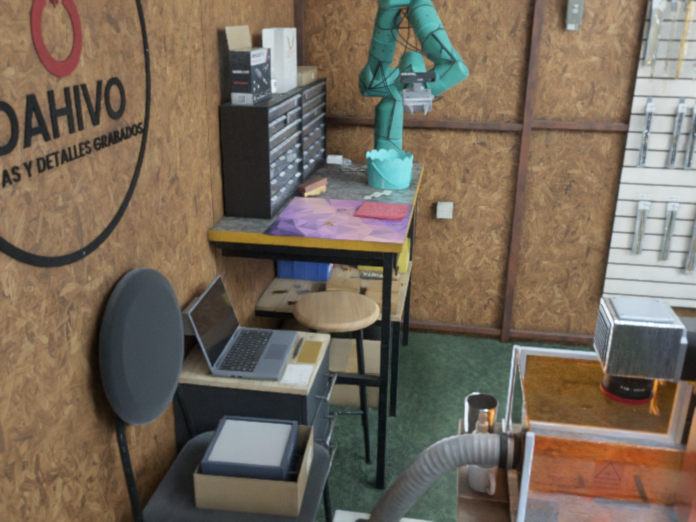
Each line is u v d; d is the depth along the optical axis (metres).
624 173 3.125
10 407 1.241
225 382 1.936
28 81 1.229
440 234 3.405
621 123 3.082
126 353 1.532
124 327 1.529
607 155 3.148
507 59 3.074
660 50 2.926
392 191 2.679
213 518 1.633
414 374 3.199
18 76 1.200
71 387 1.443
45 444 1.361
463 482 1.395
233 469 1.635
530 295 3.440
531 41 2.996
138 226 1.703
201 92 2.059
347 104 3.256
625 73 3.016
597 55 3.009
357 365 2.684
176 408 2.000
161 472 1.951
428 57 2.572
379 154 2.820
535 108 3.127
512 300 3.422
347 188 2.714
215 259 2.284
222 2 2.185
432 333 3.599
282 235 2.154
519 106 3.135
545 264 3.373
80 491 1.509
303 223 2.268
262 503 1.639
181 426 2.019
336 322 2.354
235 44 2.198
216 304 2.089
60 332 1.387
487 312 3.509
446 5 3.036
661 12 2.791
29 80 1.232
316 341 2.173
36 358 1.311
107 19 1.487
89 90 1.434
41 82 1.268
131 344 1.555
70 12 1.340
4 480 1.238
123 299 1.544
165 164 1.837
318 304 2.494
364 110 3.253
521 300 3.457
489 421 1.497
